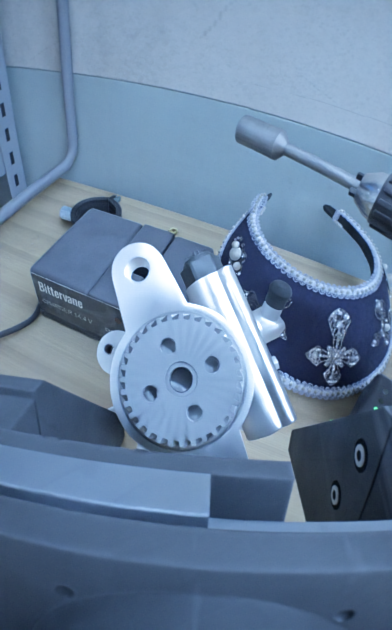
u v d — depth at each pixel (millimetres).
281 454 290
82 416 106
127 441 284
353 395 334
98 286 304
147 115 438
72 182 525
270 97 370
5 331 320
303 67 336
